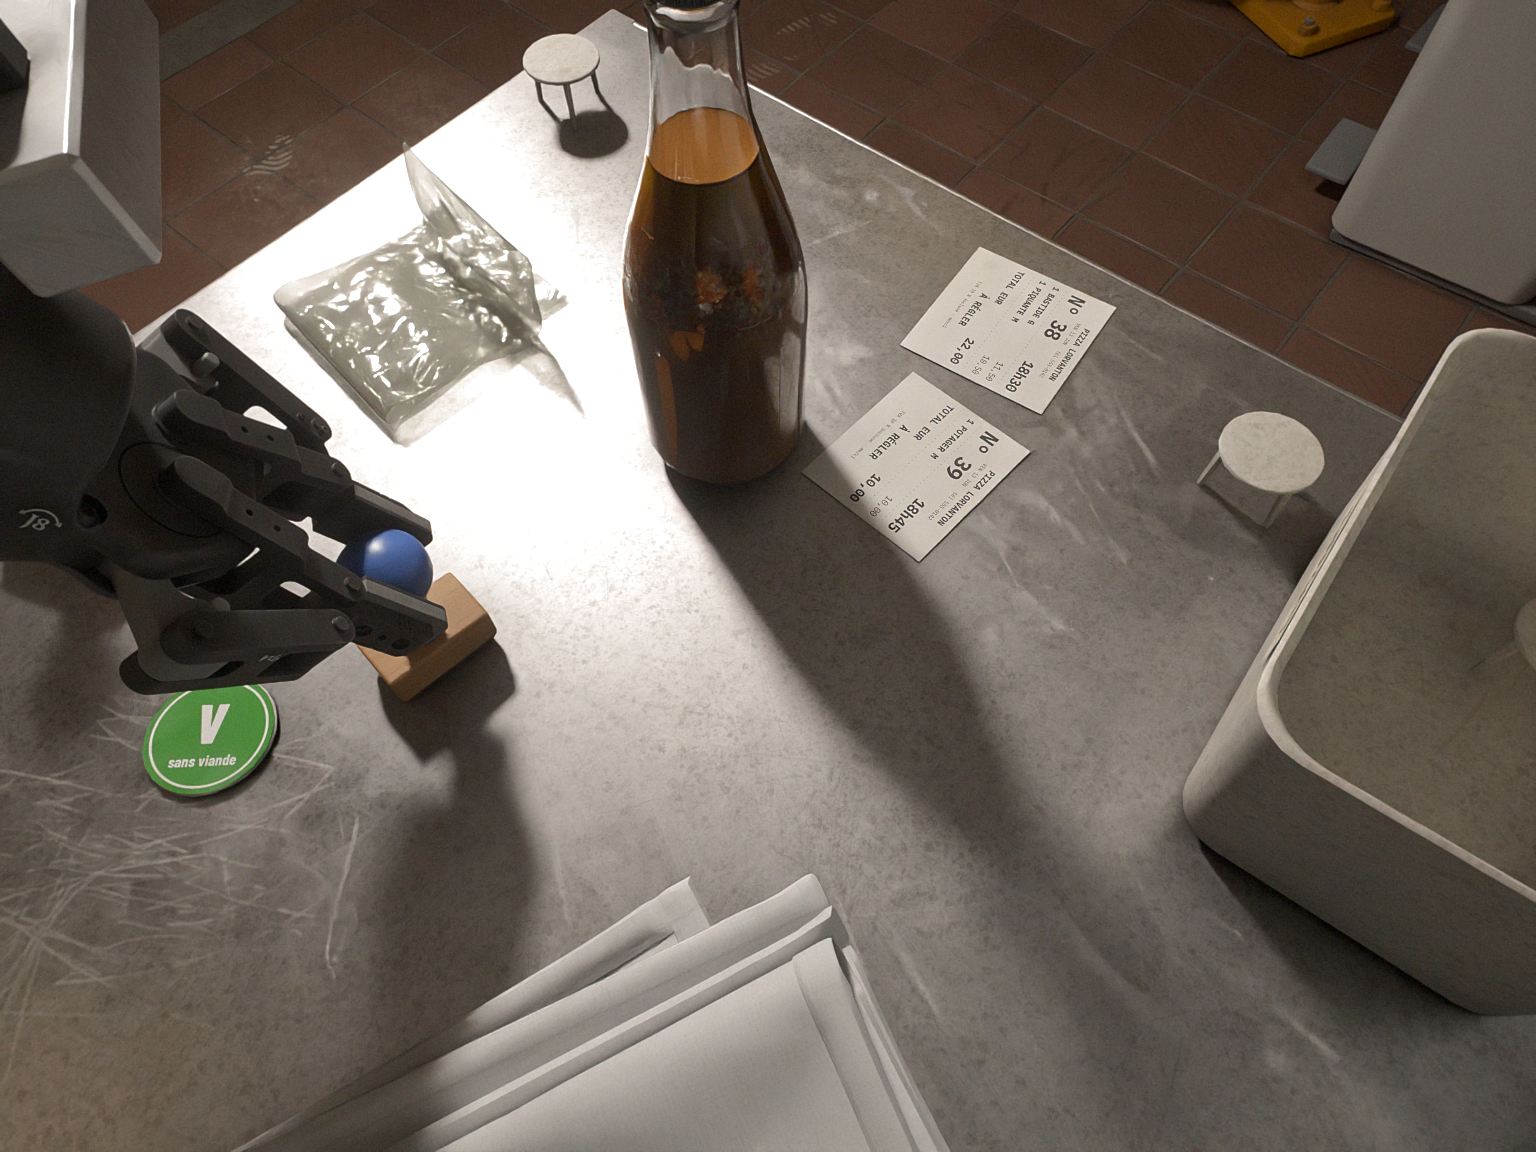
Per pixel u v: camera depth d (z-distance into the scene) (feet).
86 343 0.848
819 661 1.385
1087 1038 1.157
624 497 1.519
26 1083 1.152
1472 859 0.895
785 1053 0.931
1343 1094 1.129
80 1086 1.149
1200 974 1.188
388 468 1.549
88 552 0.883
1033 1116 1.120
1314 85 6.504
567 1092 0.959
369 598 1.120
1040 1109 1.123
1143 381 1.613
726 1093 0.929
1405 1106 1.124
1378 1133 1.111
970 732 1.333
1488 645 1.380
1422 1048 1.151
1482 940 1.005
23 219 0.625
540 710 1.356
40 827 1.290
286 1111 1.133
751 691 1.365
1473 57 4.768
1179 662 1.378
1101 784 1.298
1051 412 1.586
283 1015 1.180
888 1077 0.956
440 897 1.240
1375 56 6.624
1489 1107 1.123
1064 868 1.248
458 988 1.190
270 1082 1.147
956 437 1.562
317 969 1.203
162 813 1.296
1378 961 1.194
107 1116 1.135
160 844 1.277
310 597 1.080
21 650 1.409
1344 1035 1.157
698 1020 0.963
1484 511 1.345
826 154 1.879
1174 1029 1.161
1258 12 6.716
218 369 1.115
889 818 1.280
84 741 1.344
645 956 1.094
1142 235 5.895
